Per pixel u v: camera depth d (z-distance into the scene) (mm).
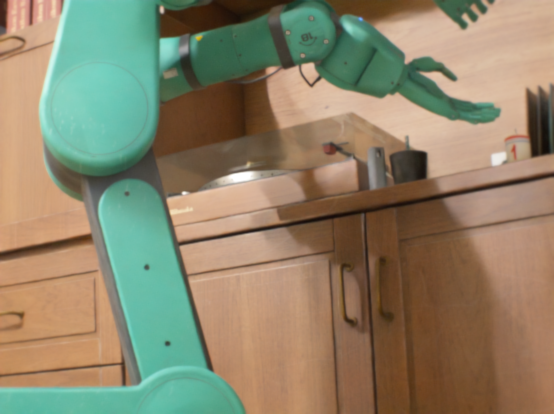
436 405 1660
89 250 2092
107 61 1432
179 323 1391
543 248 1618
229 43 1646
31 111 2254
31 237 2178
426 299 1705
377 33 1640
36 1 2566
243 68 1659
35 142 2230
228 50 1646
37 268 2156
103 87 1422
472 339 1651
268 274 1869
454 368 1657
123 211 1418
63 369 2087
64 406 1310
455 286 1683
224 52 1648
